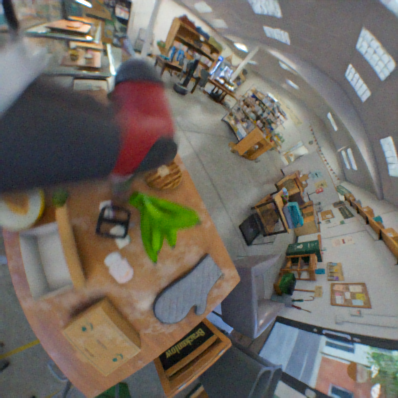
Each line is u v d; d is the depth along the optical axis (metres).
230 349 0.592
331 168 5.130
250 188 2.612
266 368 0.351
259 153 2.929
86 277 0.214
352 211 2.335
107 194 0.326
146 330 0.233
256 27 1.645
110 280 0.248
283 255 2.556
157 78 0.107
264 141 2.428
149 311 0.265
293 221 1.679
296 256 2.330
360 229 1.640
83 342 0.110
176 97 2.582
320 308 1.053
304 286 1.665
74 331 0.112
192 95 3.238
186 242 0.420
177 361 0.346
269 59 3.206
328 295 1.139
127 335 0.171
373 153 1.529
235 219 1.941
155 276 0.320
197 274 0.367
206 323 0.595
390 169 1.067
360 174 2.685
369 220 1.453
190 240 0.431
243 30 2.113
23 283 0.108
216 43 2.617
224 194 2.010
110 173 0.071
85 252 0.237
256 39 2.293
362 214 1.818
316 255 1.976
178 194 0.474
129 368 0.150
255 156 3.062
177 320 0.271
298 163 4.604
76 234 0.238
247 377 0.332
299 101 5.027
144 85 0.101
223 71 5.414
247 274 0.803
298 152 9.529
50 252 0.179
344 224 2.250
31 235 0.146
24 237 0.126
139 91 0.100
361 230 1.582
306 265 2.140
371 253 1.026
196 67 2.128
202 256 0.432
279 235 2.733
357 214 2.082
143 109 0.105
